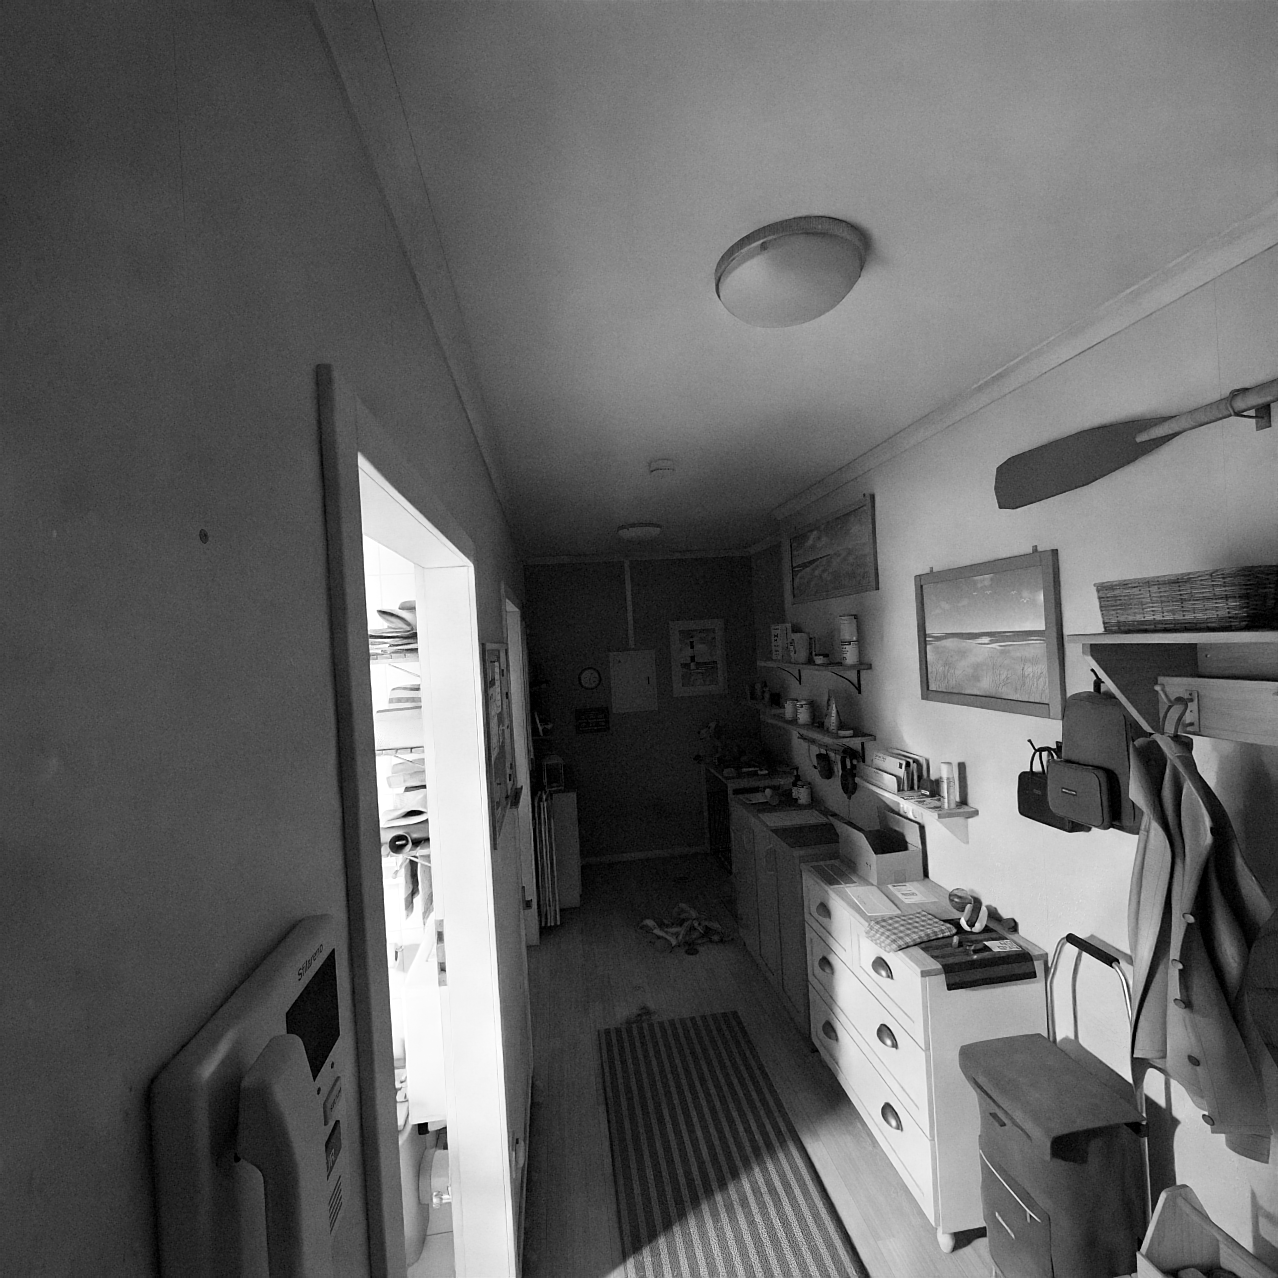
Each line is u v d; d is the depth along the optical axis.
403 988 1.696
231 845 0.389
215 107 0.423
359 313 0.742
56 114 0.279
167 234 0.359
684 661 5.082
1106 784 1.378
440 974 1.583
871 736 2.664
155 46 0.358
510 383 1.660
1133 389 1.420
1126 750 1.378
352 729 0.587
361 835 0.589
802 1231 1.830
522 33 0.715
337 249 0.672
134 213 0.330
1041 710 1.718
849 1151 2.105
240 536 0.423
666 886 4.447
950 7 0.714
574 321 1.360
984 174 0.985
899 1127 1.883
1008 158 0.954
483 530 2.027
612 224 1.051
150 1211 0.297
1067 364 1.593
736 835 3.474
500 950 1.808
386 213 0.913
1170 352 1.332
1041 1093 1.470
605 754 5.005
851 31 0.736
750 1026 2.806
